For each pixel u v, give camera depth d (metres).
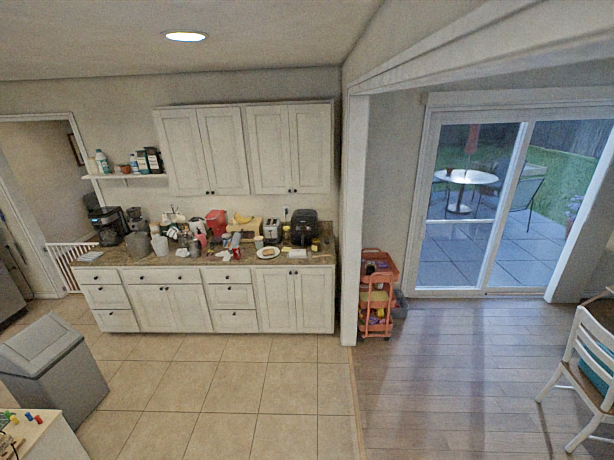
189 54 1.556
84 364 2.067
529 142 2.500
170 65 1.933
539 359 2.441
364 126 1.810
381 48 0.869
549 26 0.230
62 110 2.535
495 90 2.190
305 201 2.807
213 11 0.866
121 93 2.452
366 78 1.054
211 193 2.434
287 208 2.837
